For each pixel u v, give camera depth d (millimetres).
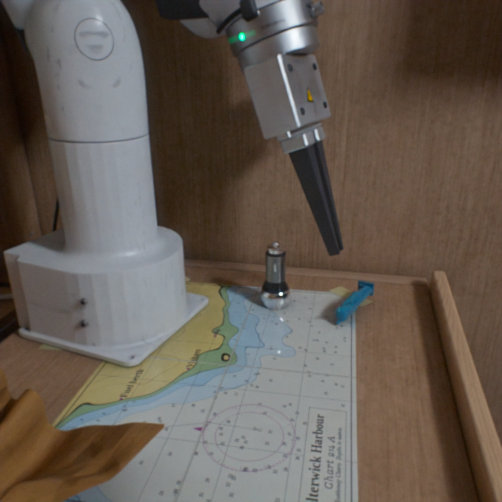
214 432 350
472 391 359
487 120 507
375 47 503
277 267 498
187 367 420
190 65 546
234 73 539
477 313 584
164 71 554
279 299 504
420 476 316
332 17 501
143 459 329
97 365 424
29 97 599
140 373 413
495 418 631
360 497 301
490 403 625
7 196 598
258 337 462
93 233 419
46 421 337
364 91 520
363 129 534
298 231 591
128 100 394
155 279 432
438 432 351
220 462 325
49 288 429
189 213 612
